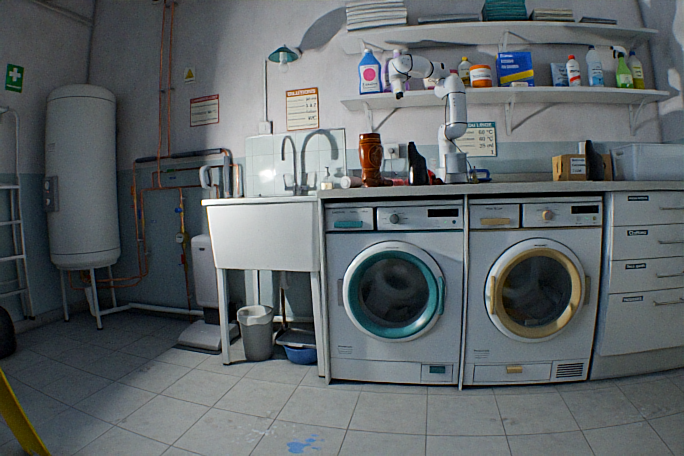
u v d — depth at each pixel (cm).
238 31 232.4
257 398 151.3
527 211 138.6
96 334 219.0
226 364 184.2
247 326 187.7
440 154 160.6
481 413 128.0
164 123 251.9
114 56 263.7
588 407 115.8
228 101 236.9
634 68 156.1
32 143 224.0
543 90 161.9
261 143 231.6
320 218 159.2
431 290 148.6
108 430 117.6
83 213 220.4
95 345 200.7
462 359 147.2
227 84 236.5
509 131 192.0
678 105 143.7
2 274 197.2
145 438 116.2
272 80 227.8
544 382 139.6
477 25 168.2
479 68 172.9
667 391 107.3
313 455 112.0
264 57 228.4
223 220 175.7
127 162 263.5
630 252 123.6
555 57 181.5
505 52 176.6
